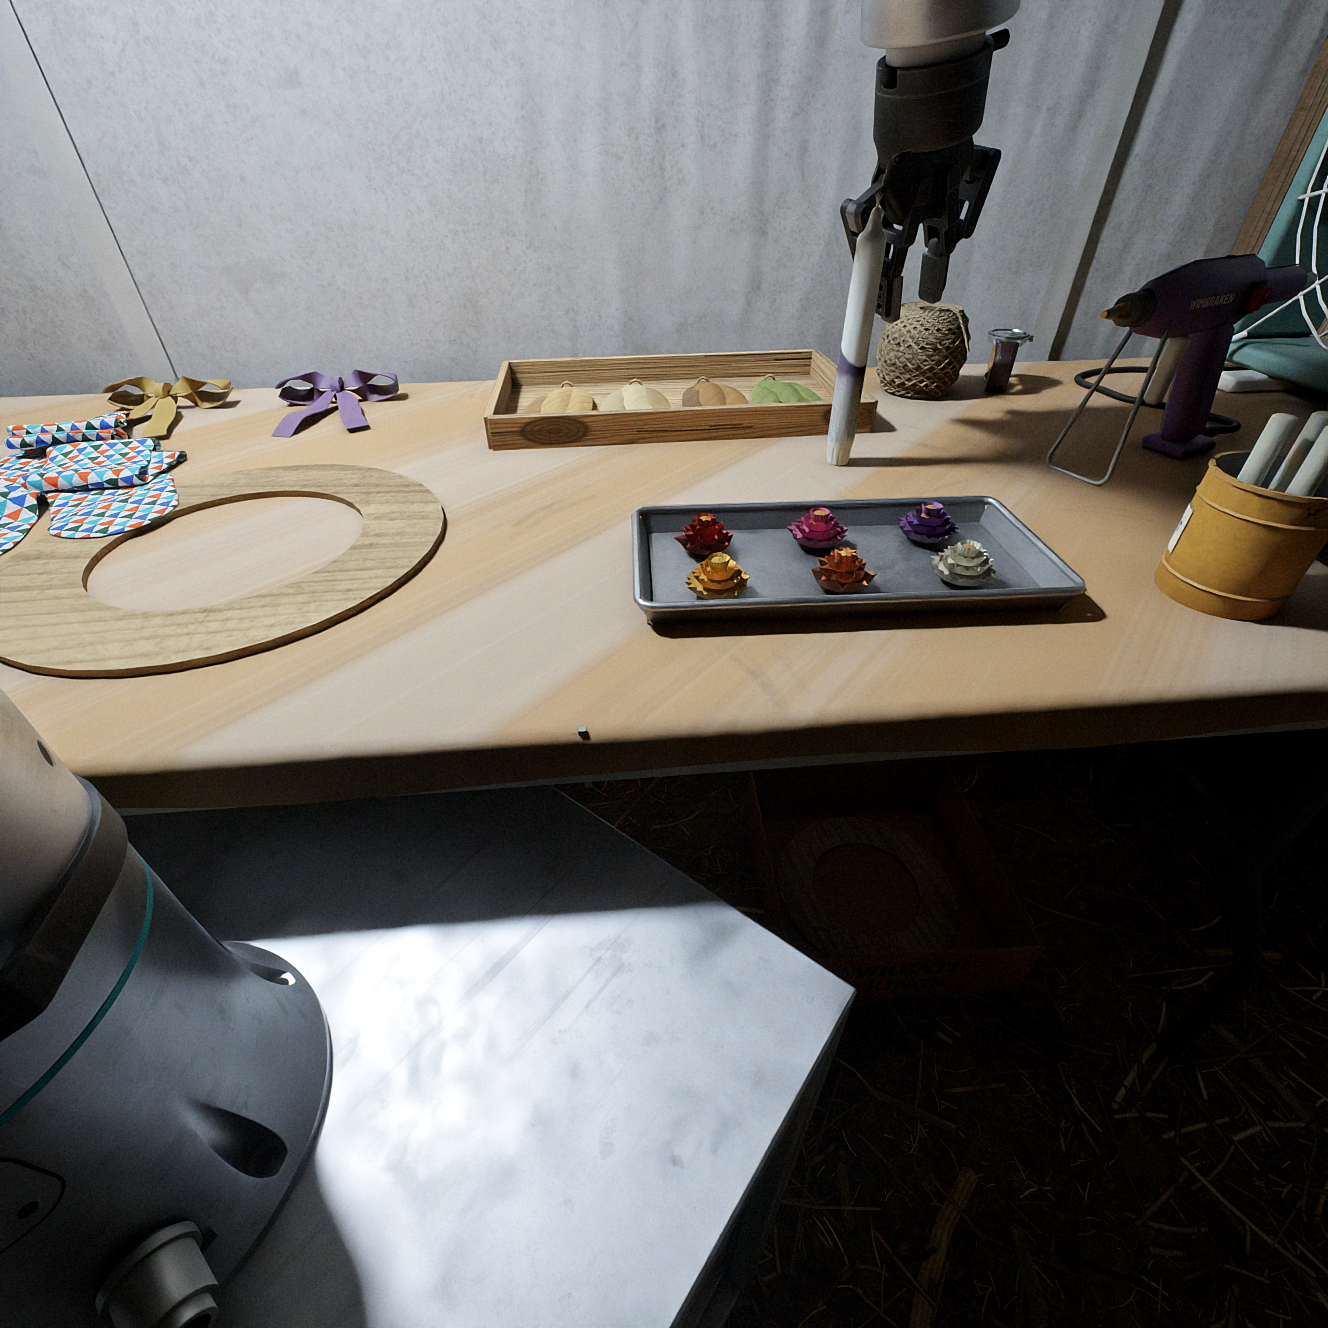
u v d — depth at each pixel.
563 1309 0.223
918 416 0.656
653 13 0.638
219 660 0.350
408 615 0.385
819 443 0.599
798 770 1.125
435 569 0.427
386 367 0.808
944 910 1.024
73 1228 0.190
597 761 0.314
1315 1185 0.759
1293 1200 0.749
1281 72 0.706
